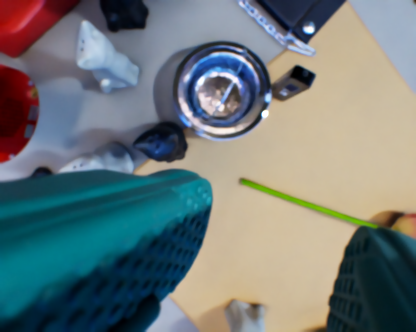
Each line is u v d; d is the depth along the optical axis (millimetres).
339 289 57
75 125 335
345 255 60
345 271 56
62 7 312
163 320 359
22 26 295
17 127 229
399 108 359
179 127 325
